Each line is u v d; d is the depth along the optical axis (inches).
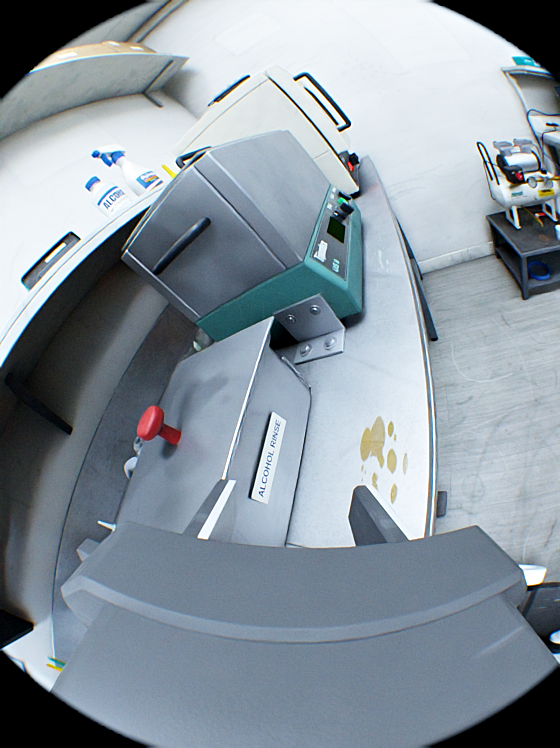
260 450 7.86
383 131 32.92
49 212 14.87
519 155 19.34
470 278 48.26
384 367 9.77
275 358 9.52
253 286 11.53
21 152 8.44
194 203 8.25
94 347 19.77
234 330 14.42
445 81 17.21
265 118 16.94
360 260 13.67
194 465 7.03
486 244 45.36
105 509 16.26
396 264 12.88
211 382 9.23
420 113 26.53
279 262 10.17
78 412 17.55
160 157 27.40
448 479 31.85
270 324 9.01
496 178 25.77
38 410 11.31
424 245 52.85
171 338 25.70
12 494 10.21
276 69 11.66
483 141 25.54
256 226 8.88
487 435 31.18
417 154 34.94
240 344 9.49
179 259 10.77
